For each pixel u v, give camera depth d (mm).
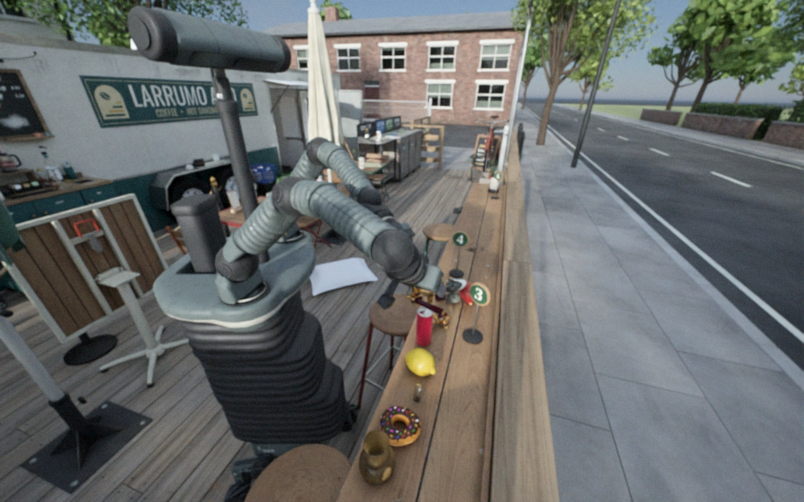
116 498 1458
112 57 3403
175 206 911
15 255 1562
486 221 2042
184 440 1703
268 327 1020
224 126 846
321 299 2881
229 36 731
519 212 2065
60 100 3063
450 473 682
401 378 907
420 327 984
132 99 3638
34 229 1626
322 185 603
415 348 937
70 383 2019
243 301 846
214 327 998
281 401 1199
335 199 565
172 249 3733
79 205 2982
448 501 635
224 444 1687
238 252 765
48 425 1767
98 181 3129
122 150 3628
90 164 3365
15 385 1999
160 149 4029
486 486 634
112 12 8005
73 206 2941
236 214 2797
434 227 2651
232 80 4899
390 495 643
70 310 1788
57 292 1728
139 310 2049
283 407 1223
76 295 1819
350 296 2930
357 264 3212
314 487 895
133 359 2207
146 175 3916
